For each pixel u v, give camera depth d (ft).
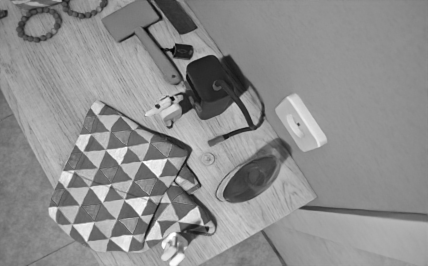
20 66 2.214
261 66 1.872
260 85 2.041
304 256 3.538
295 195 2.191
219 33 2.157
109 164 2.125
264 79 1.937
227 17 1.901
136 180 2.043
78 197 2.082
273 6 1.408
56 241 4.821
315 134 1.650
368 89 1.160
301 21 1.292
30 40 2.206
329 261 2.776
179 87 2.258
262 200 2.173
